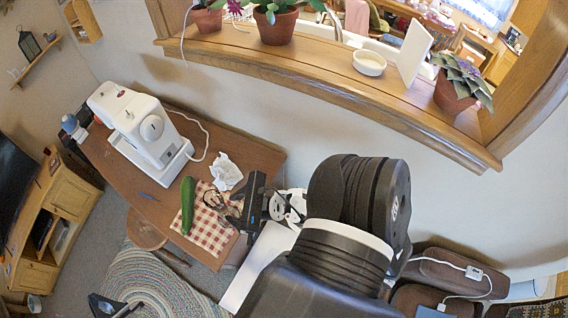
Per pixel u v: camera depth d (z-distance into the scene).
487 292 0.523
